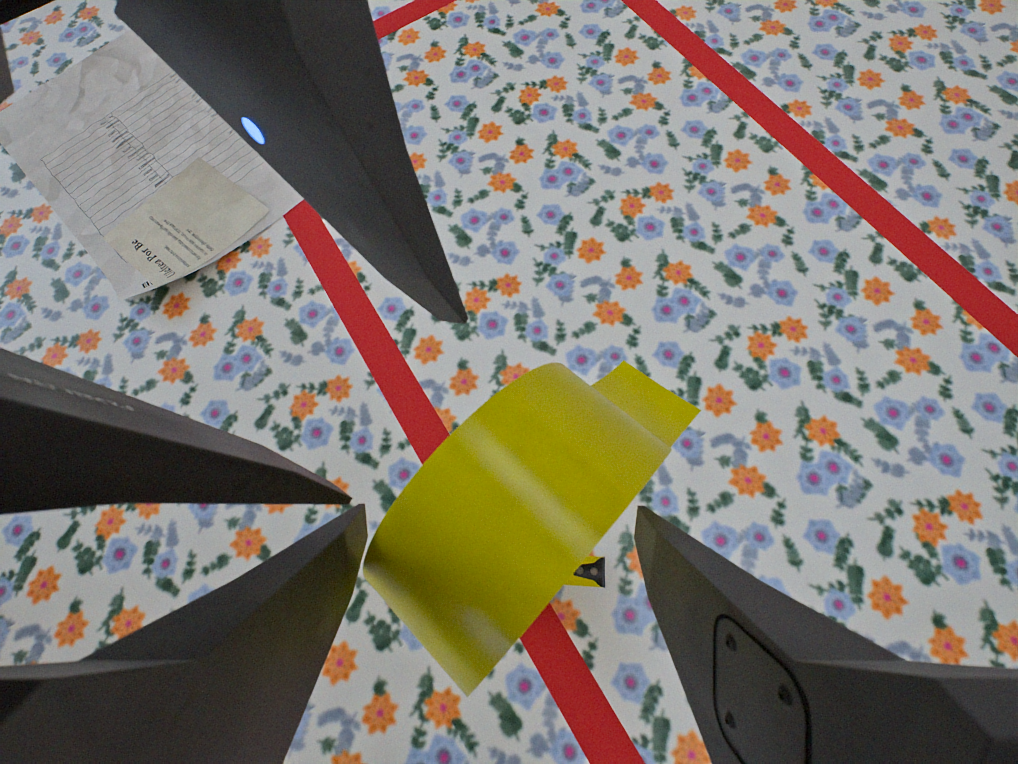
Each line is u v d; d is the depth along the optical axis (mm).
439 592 101
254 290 339
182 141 388
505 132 372
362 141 77
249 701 75
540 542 96
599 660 253
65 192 378
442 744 245
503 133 372
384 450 296
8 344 337
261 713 79
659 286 321
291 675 87
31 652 270
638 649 253
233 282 342
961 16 383
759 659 73
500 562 96
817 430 284
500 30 409
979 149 342
